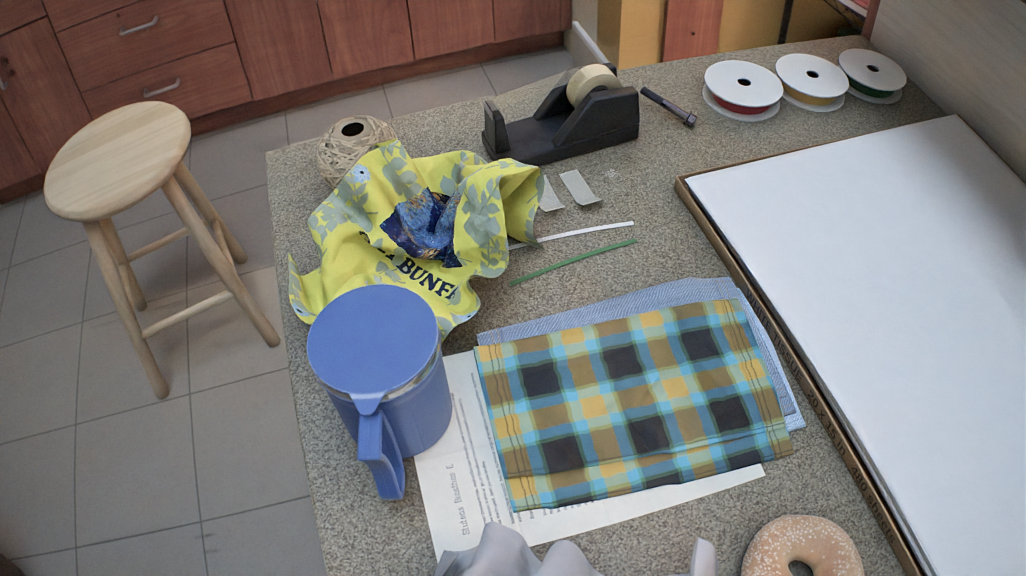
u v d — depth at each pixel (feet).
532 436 1.664
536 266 2.052
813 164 2.208
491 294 1.991
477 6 6.375
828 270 1.922
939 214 2.061
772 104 2.521
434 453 1.686
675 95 2.563
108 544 3.929
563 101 2.352
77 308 5.204
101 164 3.696
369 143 2.105
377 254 2.024
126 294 4.098
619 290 1.989
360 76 6.785
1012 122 2.195
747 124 2.453
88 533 3.966
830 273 1.915
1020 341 1.737
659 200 2.211
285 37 5.943
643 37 5.890
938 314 1.811
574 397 1.728
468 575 1.298
